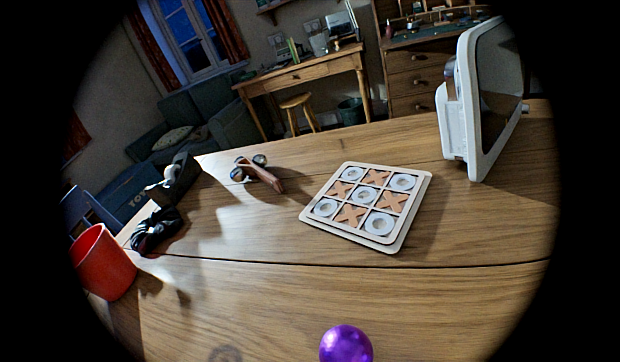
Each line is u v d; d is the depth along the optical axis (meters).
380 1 1.613
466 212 0.245
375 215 0.279
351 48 1.442
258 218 0.358
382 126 0.470
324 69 1.594
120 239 0.449
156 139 2.431
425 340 0.165
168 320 0.253
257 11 1.877
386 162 0.368
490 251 0.201
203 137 1.933
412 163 0.346
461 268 0.200
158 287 0.303
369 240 0.257
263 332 0.212
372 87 2.106
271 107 2.488
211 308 0.251
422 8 1.535
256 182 0.451
